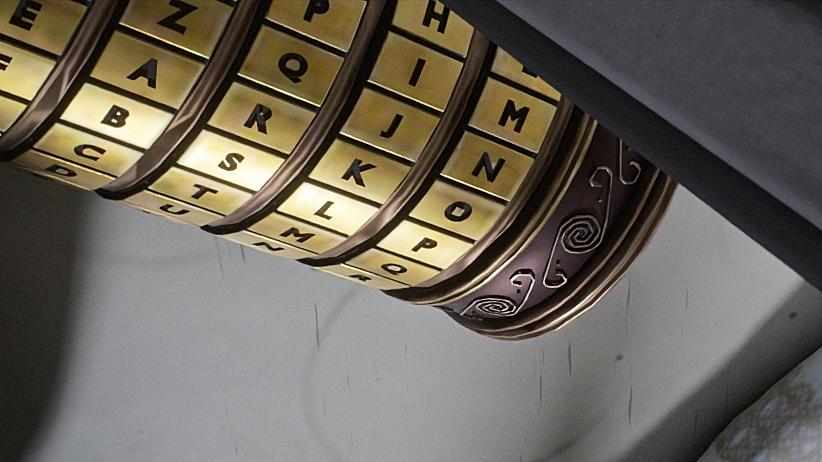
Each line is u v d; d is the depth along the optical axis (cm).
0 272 20.6
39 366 21.6
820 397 25.9
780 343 26.7
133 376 22.3
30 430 22.2
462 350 24.2
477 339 24.2
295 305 22.6
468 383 24.7
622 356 25.5
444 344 24.0
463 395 24.8
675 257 24.7
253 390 23.2
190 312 22.0
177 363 22.4
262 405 23.5
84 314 21.4
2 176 19.8
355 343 23.4
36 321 21.2
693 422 27.1
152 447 23.2
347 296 22.8
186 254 21.4
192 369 22.6
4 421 22.0
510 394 25.1
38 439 22.3
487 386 24.9
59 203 20.3
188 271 21.6
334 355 23.4
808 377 26.1
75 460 22.8
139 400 22.6
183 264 21.5
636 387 26.1
